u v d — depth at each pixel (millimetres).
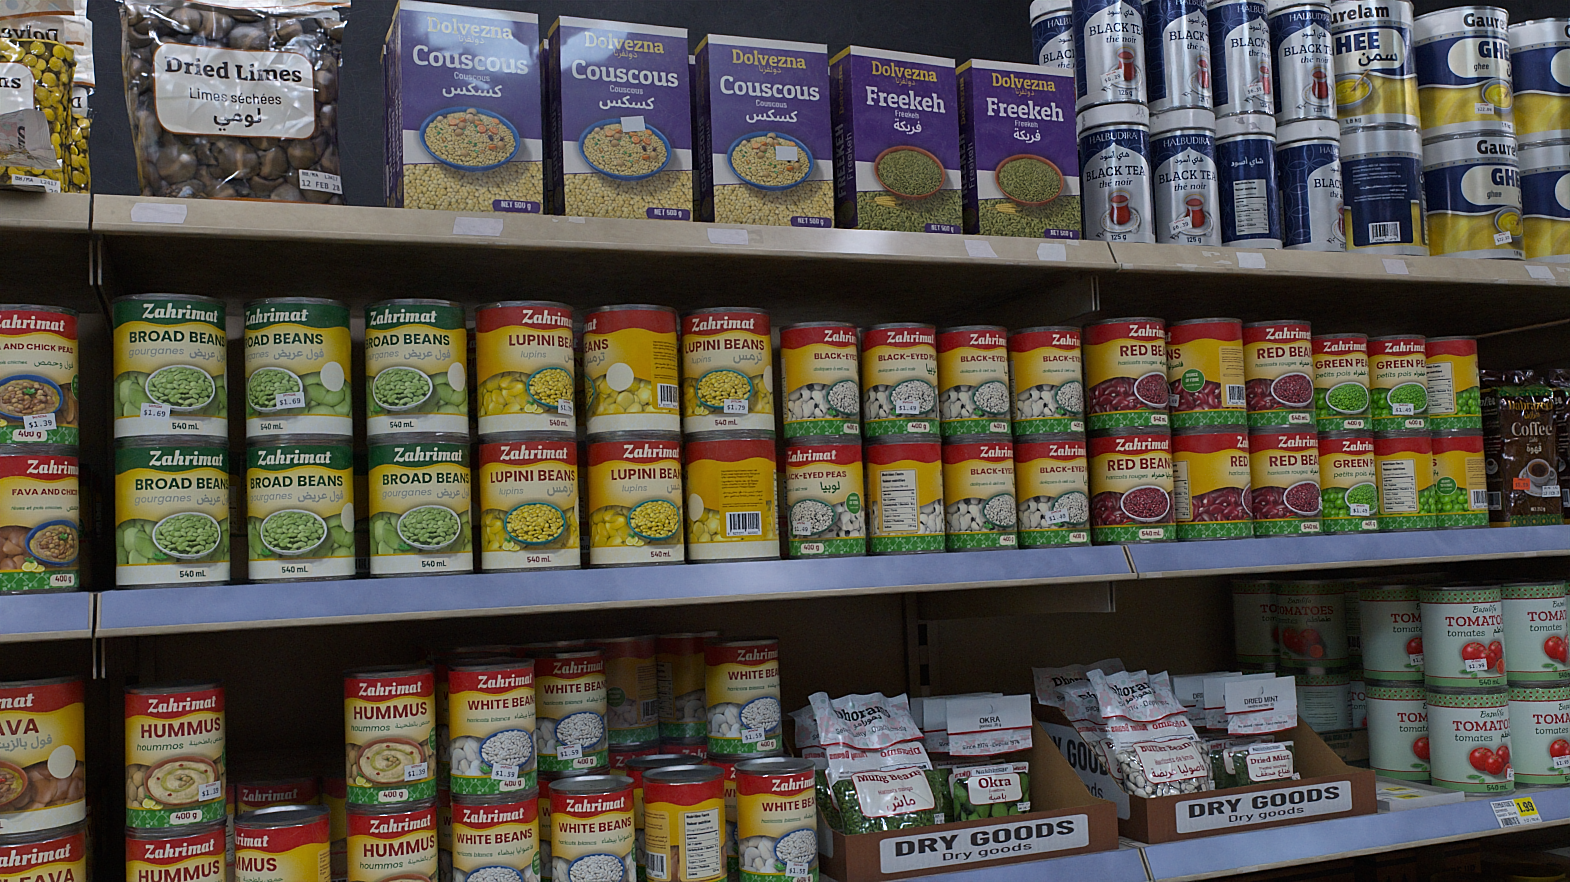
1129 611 1929
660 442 1251
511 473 1199
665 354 1262
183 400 1112
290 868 1106
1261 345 1515
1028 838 1348
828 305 1612
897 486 1331
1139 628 1933
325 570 1147
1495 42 1641
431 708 1177
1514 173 1640
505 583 1171
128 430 1107
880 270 1410
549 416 1210
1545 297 1764
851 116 1341
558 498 1209
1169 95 1494
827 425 1307
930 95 1377
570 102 1236
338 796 1321
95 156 2018
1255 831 1432
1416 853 1827
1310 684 1810
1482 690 1569
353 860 1149
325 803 1331
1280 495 1501
